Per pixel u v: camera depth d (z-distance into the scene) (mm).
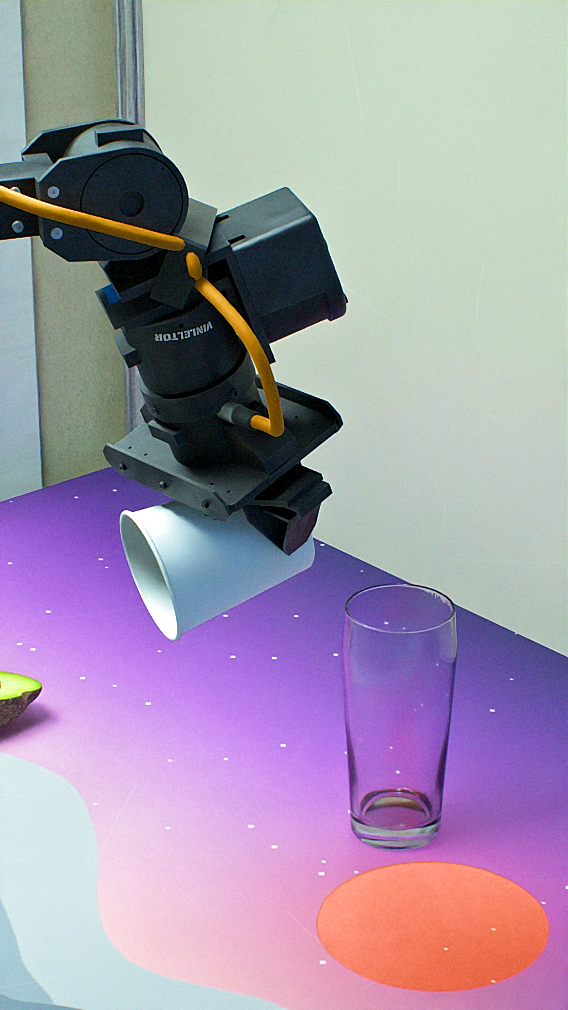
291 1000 1492
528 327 1854
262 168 2052
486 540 1959
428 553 2020
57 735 1805
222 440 1298
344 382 2045
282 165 2030
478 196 1858
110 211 1221
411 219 1924
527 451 1893
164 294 1242
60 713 1837
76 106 2197
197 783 1739
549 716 1830
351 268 1997
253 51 2019
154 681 1885
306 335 2067
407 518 2029
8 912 1584
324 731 1810
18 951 1542
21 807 1708
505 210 1839
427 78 1866
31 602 2016
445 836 1671
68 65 2177
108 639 1953
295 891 1607
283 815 1697
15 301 2203
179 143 2132
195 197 2136
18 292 2202
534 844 1660
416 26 1860
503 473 1921
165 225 1231
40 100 2170
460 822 1688
